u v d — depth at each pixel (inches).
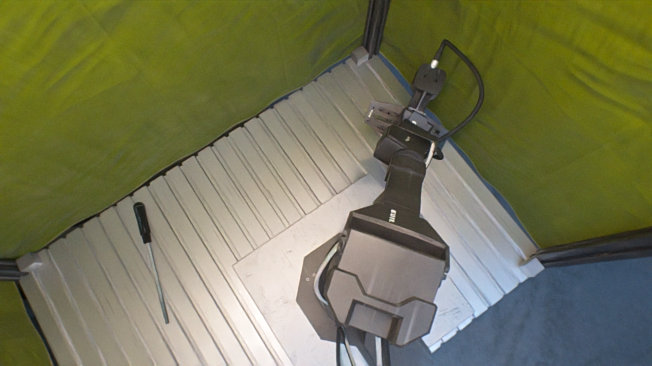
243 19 24.17
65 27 17.67
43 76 19.33
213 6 21.71
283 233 32.10
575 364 60.25
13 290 30.99
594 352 60.66
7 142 21.10
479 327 61.77
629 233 22.09
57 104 21.34
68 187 27.57
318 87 35.88
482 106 28.06
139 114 25.92
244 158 34.70
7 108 19.50
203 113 30.18
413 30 30.42
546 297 62.83
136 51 21.16
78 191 28.70
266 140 34.61
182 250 32.21
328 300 13.90
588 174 23.28
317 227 32.20
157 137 29.43
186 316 30.89
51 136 22.82
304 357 29.68
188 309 31.02
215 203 33.20
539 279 63.56
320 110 35.32
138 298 31.27
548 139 24.17
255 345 30.30
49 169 24.85
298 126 34.92
